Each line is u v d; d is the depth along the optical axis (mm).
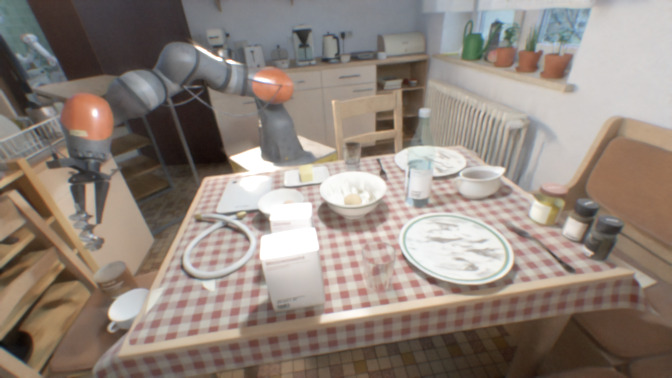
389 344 1314
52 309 1200
